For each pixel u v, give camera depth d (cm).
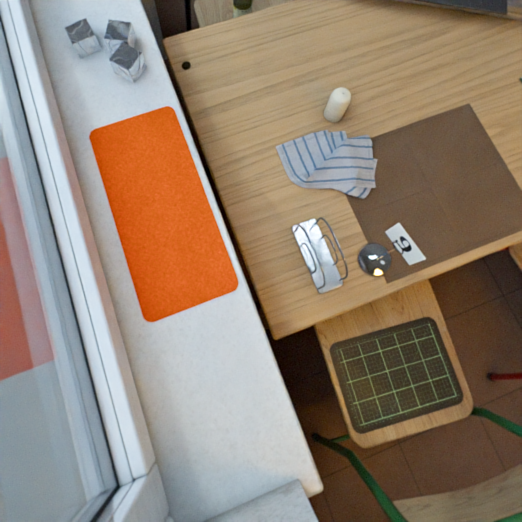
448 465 144.1
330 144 96.4
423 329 113.4
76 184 67.7
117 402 54.7
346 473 142.7
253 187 93.6
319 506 139.6
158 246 70.8
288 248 89.6
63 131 71.7
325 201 93.0
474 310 160.0
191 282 69.1
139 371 65.1
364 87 102.0
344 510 139.4
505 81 103.5
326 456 144.1
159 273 69.4
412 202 93.3
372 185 94.0
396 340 112.4
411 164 96.1
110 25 78.9
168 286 68.8
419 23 108.1
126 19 84.8
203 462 61.6
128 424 53.9
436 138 98.2
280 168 95.1
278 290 86.9
